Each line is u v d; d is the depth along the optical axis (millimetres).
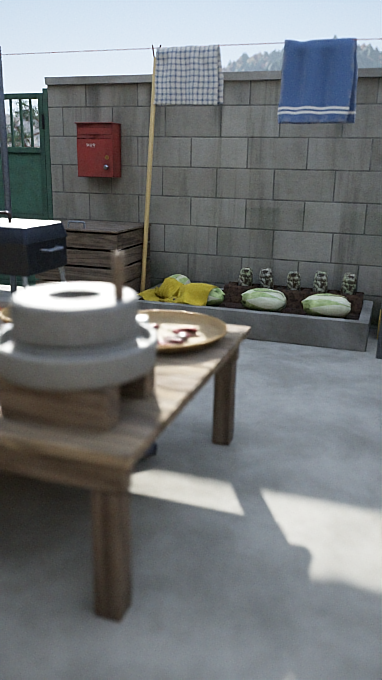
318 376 3033
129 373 1334
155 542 1682
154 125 4151
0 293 4773
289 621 1400
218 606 1443
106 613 1387
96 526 1327
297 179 3944
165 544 1674
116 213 4419
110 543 1327
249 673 1255
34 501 1872
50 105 4356
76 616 1403
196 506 1862
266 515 1822
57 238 2712
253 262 4189
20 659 1279
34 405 1360
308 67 2986
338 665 1280
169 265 4396
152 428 1349
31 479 2001
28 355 1328
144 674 1248
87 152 4218
